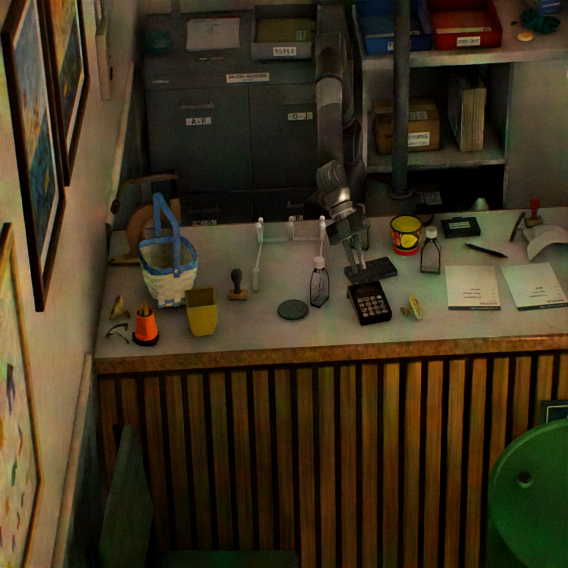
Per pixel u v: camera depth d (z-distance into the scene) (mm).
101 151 4068
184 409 3676
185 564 3608
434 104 5459
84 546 3380
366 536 3875
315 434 3729
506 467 3231
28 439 2651
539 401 3696
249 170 5294
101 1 4197
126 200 4678
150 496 3561
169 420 3677
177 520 3823
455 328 3623
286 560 3606
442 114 5676
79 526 3304
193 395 3645
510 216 4087
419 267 3874
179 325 3678
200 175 5295
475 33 5110
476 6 5427
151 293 3729
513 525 3071
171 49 5234
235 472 3774
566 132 5281
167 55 5190
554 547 3012
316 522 3860
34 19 2906
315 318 3683
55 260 3109
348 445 3736
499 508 3117
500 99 5392
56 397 3057
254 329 3650
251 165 5306
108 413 3659
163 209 3691
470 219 4048
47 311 2973
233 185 5319
